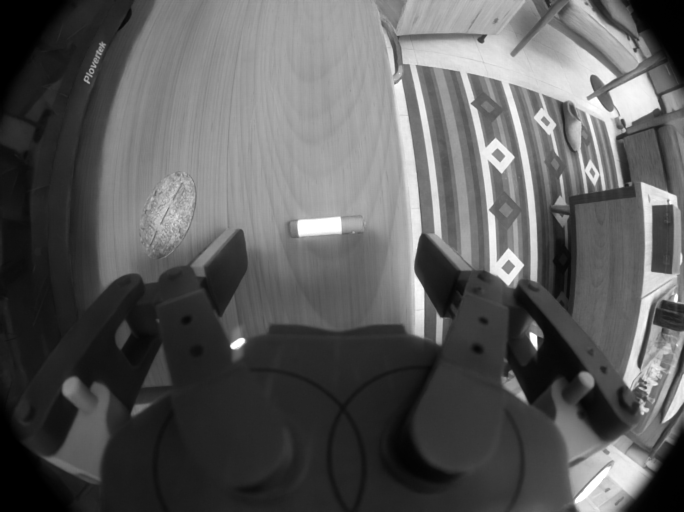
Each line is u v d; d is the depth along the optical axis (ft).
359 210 0.460
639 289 1.042
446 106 2.230
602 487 1.522
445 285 0.267
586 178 2.340
